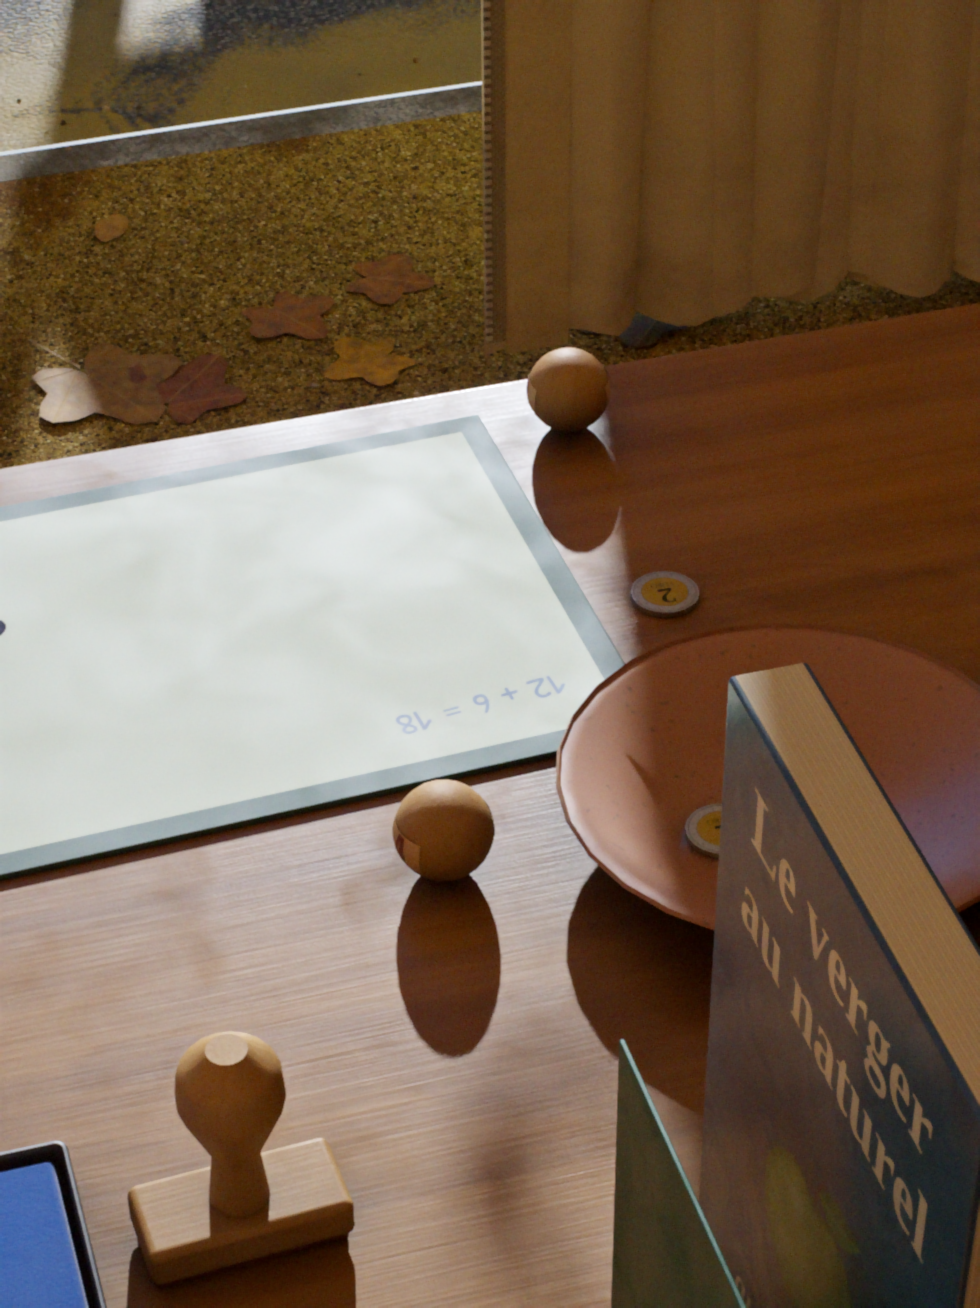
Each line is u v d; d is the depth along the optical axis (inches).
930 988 25.12
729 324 104.32
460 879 38.88
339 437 46.95
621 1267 31.30
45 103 117.67
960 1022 24.80
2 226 110.12
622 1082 29.73
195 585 43.78
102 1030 36.77
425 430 46.91
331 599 43.48
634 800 39.52
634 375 48.28
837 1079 27.42
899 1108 25.85
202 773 40.44
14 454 98.38
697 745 40.67
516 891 38.69
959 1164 24.61
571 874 38.94
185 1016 36.95
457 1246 34.02
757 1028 29.67
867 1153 26.95
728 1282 27.14
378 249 108.55
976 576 43.95
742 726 28.29
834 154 99.92
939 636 42.83
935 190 101.35
